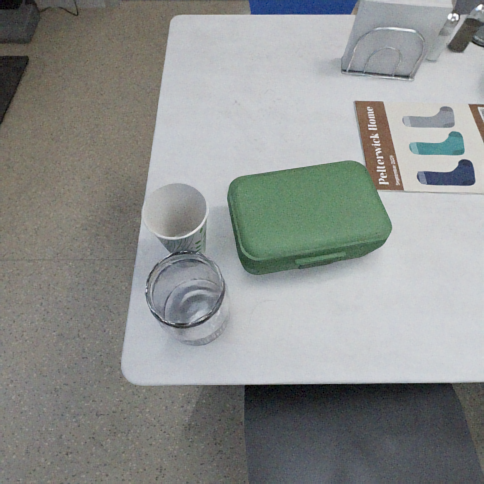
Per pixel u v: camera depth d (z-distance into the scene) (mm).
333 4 1051
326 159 533
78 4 1998
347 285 435
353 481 578
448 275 442
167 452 966
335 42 675
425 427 610
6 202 1364
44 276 1216
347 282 437
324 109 586
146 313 417
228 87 611
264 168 524
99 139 1526
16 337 1115
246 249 380
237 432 991
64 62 1777
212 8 2018
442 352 397
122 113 1604
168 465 952
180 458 960
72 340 1112
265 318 415
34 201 1367
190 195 391
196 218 430
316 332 407
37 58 1791
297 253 382
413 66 601
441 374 386
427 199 499
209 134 557
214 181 512
